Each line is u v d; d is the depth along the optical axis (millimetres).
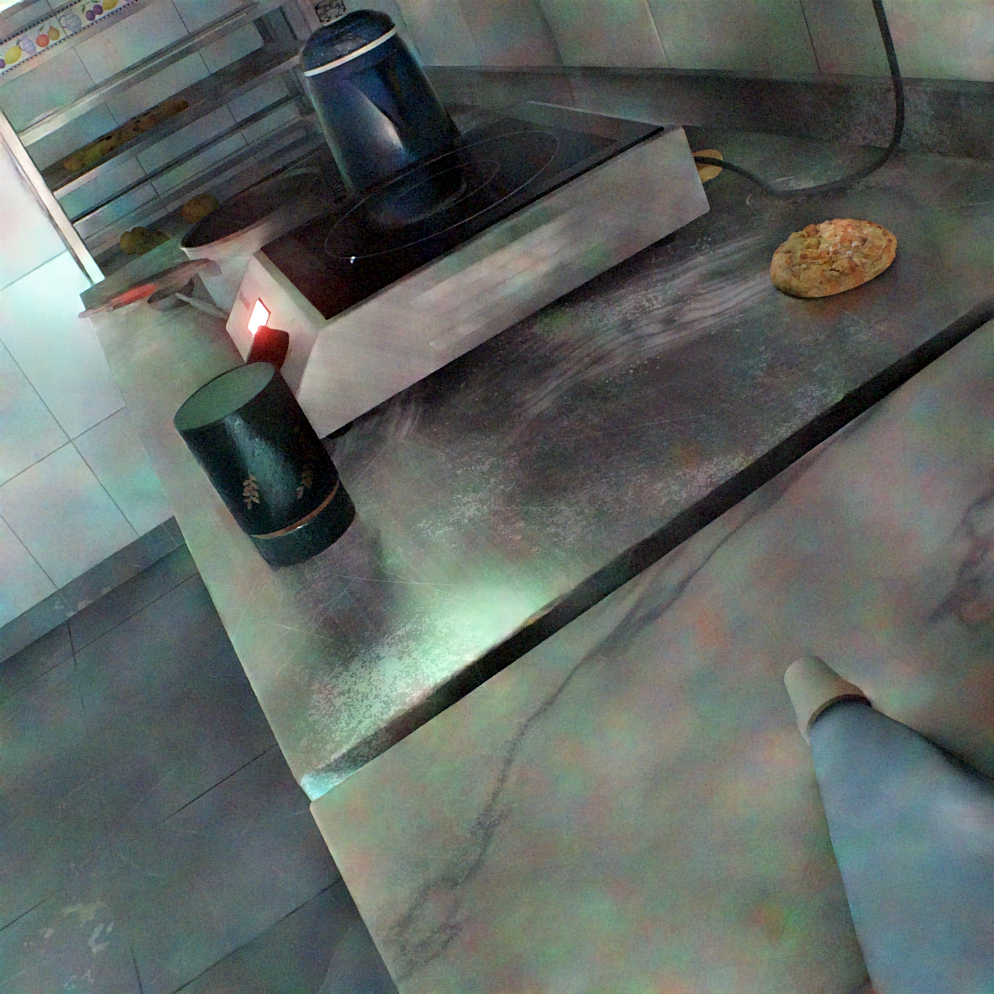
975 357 622
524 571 639
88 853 2020
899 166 872
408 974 443
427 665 605
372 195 1079
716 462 646
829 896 394
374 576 701
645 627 557
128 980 1712
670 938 408
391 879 490
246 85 1999
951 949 289
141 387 1221
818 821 422
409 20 1777
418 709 590
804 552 552
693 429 685
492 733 541
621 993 397
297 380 848
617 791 478
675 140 877
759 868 416
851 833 363
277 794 1940
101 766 2234
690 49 1135
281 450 714
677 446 677
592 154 895
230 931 1714
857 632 493
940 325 664
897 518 542
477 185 956
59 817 2150
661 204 895
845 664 481
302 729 605
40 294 2536
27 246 2485
